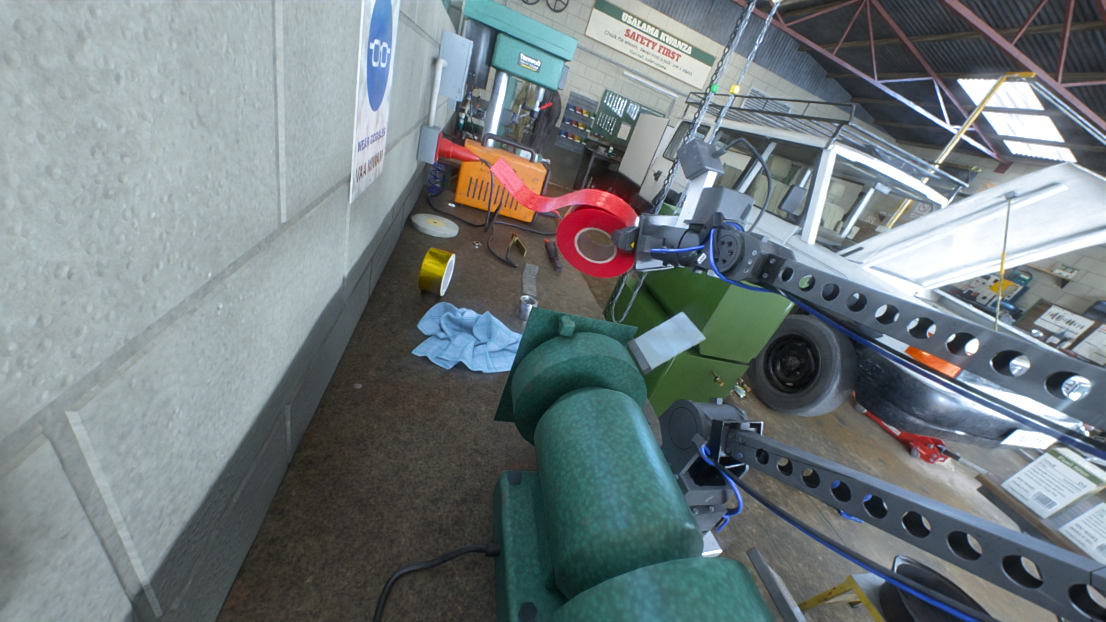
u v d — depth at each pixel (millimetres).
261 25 224
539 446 401
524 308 899
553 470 359
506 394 520
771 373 2862
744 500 1909
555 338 464
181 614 259
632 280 2331
